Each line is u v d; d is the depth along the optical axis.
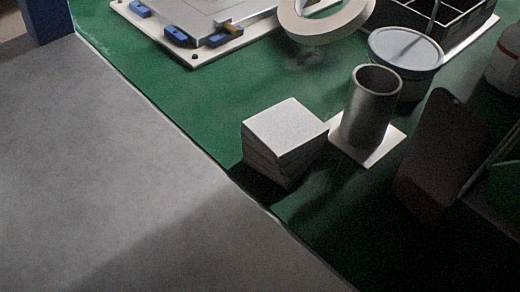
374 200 0.388
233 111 0.459
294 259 0.255
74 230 0.260
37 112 0.331
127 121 0.328
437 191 0.333
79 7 0.602
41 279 0.236
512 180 0.230
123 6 0.589
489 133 0.278
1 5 2.211
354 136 0.419
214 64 0.515
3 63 0.375
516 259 0.348
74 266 0.243
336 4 0.629
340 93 0.489
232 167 0.407
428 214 0.352
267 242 0.262
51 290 0.232
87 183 0.286
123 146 0.310
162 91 0.477
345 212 0.378
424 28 0.523
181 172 0.297
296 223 0.368
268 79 0.499
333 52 0.544
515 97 0.502
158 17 0.559
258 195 0.386
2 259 0.242
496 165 0.235
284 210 0.376
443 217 0.349
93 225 0.264
